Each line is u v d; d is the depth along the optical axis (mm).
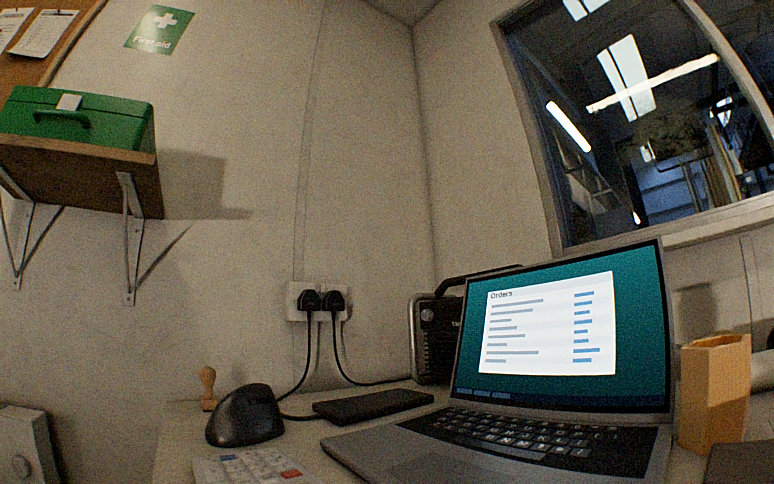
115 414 356
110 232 427
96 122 279
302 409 469
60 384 294
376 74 1013
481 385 407
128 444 352
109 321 397
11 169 202
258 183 661
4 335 225
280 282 649
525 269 436
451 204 947
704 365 157
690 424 158
